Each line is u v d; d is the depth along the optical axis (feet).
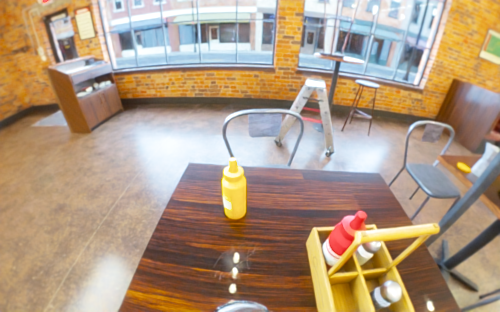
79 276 2.766
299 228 1.488
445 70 8.560
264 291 1.067
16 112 10.093
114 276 2.937
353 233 0.888
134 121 9.018
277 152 6.909
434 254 3.348
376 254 1.136
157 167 5.919
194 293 1.029
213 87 10.593
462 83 8.053
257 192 1.830
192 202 1.684
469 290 2.489
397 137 8.515
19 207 3.799
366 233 0.685
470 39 7.181
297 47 9.032
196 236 1.391
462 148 7.998
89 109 7.585
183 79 10.347
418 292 0.960
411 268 1.117
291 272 1.176
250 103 11.064
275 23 8.726
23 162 5.626
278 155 6.747
